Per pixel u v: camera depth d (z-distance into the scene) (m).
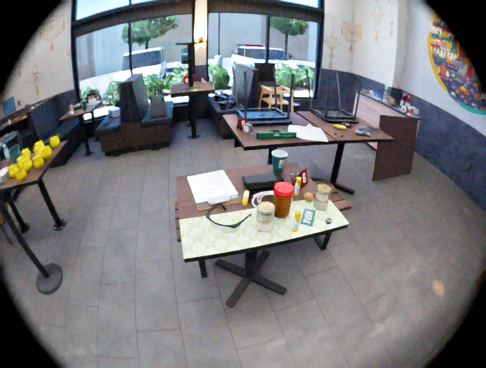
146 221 2.054
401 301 1.314
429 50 2.572
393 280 1.491
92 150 3.349
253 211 1.114
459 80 2.171
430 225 1.980
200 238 0.963
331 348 1.113
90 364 0.872
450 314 1.063
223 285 1.549
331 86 4.671
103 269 1.552
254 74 3.085
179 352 1.100
